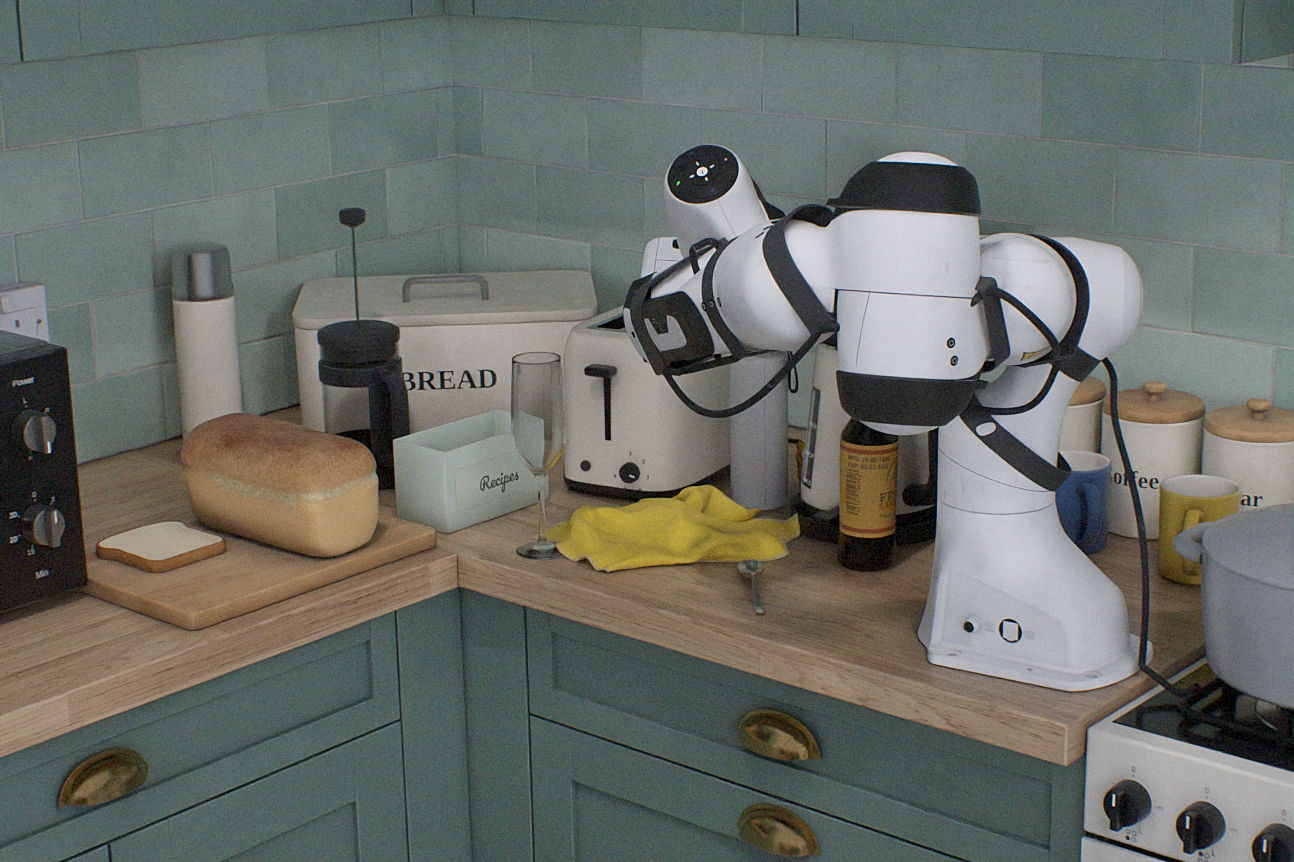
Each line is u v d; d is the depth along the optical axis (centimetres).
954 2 219.3
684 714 230.9
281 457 232.1
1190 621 217.3
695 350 194.6
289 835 235.9
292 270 297.7
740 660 217.5
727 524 240.0
